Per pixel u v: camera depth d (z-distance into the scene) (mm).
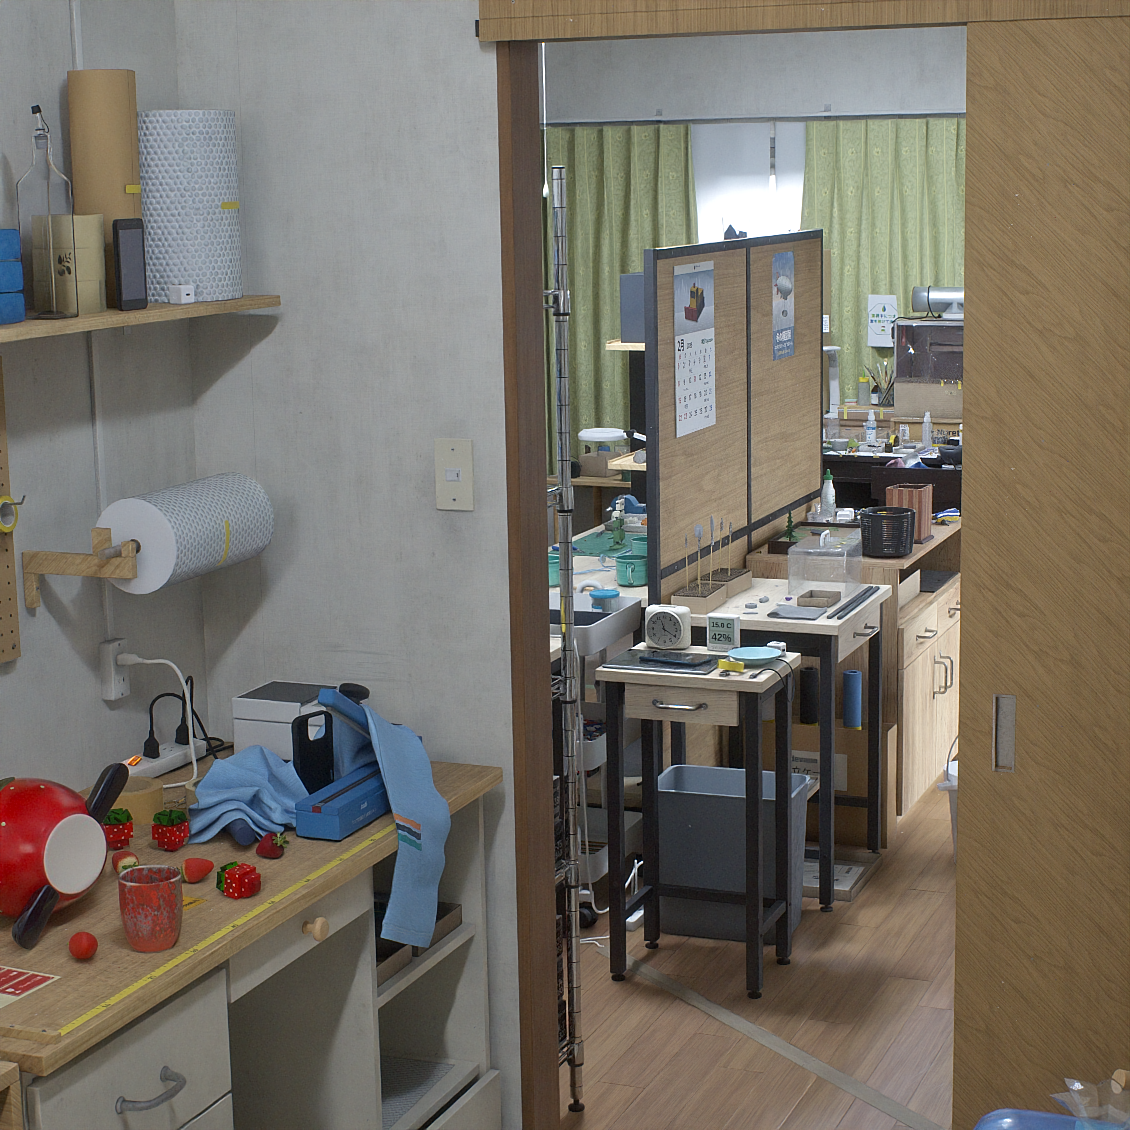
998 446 3262
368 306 3676
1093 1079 3375
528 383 3632
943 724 6382
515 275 3560
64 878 2891
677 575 5512
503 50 3497
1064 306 3190
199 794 3313
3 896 2873
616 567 5748
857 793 5859
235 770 3356
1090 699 3275
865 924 5280
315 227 3688
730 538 5593
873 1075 4406
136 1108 2665
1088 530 3233
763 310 6067
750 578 5698
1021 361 3227
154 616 3758
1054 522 3250
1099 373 3187
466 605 3704
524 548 3651
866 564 5873
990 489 3277
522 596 3654
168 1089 2776
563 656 4107
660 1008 4781
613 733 4841
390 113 3600
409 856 3333
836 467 8417
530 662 3700
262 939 2990
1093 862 3316
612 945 4933
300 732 3401
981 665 3329
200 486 3505
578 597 5586
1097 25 3104
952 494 8147
